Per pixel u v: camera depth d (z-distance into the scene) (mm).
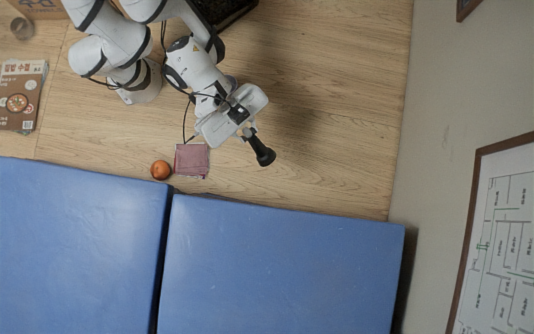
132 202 1060
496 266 625
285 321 962
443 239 886
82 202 1061
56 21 1416
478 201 735
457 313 725
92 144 1382
